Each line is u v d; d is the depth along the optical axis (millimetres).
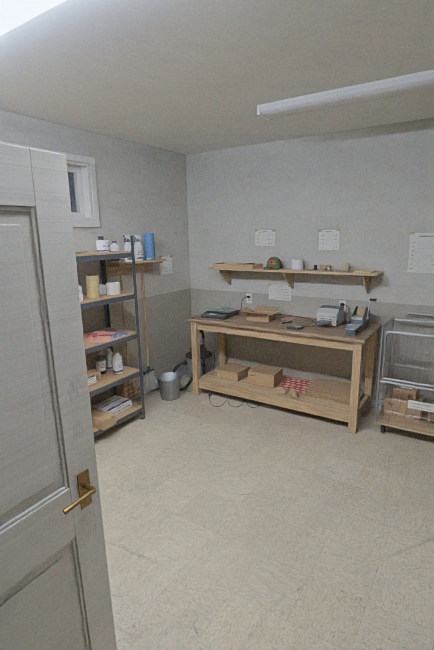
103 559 1414
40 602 1203
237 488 2861
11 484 1082
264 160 4228
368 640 1760
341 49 2059
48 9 1531
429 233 3528
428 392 3806
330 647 1735
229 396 4489
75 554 1305
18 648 1149
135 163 4097
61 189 1114
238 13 1704
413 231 3596
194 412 4102
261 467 3113
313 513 2587
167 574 2138
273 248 4380
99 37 1886
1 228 987
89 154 3613
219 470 3084
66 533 1256
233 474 3029
